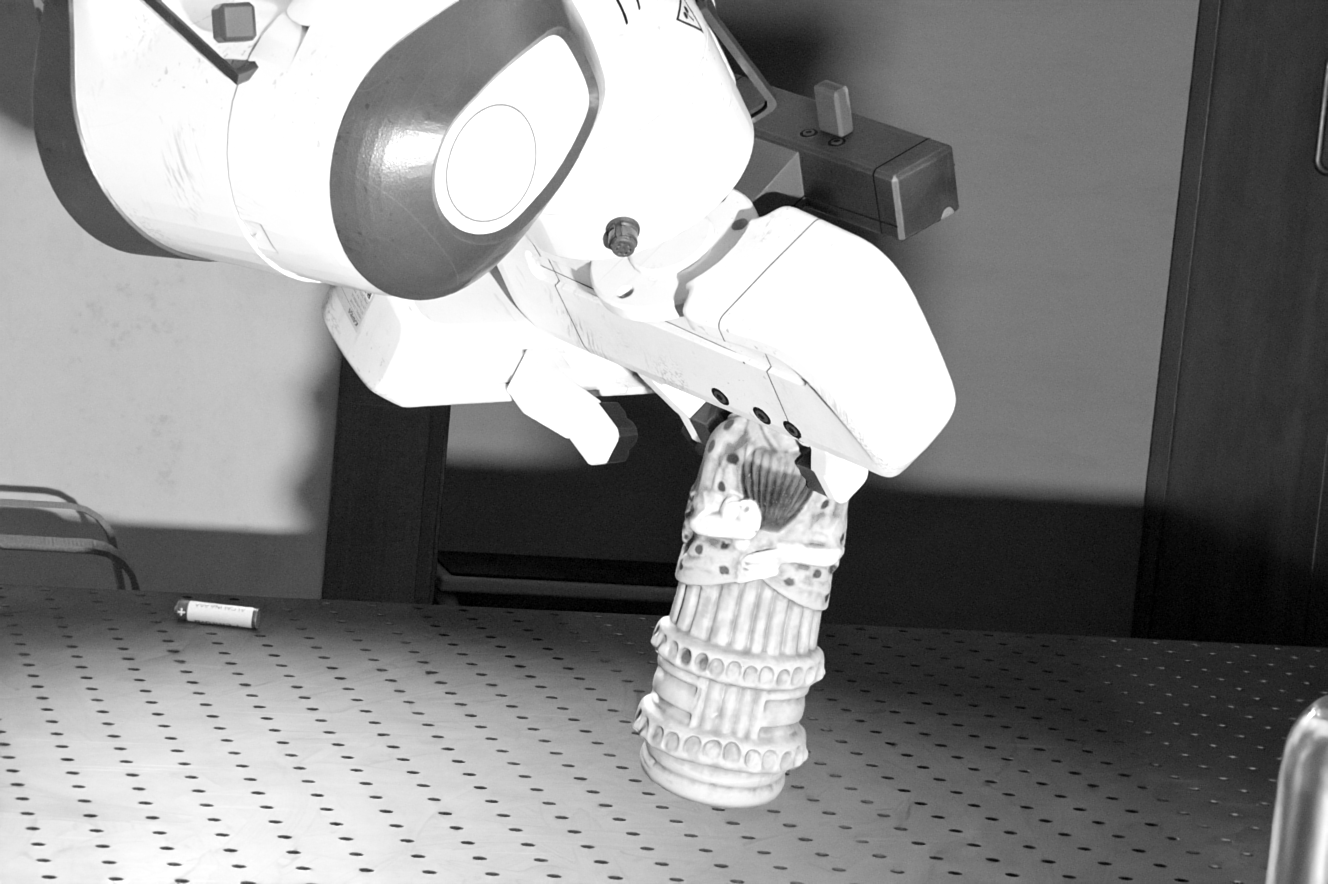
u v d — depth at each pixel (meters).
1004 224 4.391
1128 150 4.411
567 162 1.210
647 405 4.327
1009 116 4.373
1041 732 1.918
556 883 1.524
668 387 1.422
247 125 1.188
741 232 1.335
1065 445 4.447
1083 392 4.442
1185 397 4.351
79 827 1.543
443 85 1.169
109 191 1.244
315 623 2.028
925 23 4.334
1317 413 3.985
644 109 1.257
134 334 2.660
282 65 1.185
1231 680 2.112
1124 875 1.628
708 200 1.287
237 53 1.199
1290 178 4.098
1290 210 4.093
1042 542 4.458
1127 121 4.406
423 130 1.166
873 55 4.326
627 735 1.818
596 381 1.490
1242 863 1.671
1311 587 3.973
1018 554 4.454
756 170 1.358
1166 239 4.438
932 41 4.339
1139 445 4.468
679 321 1.348
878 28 4.323
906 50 4.334
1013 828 1.698
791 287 1.291
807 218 1.314
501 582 4.124
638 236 1.284
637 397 4.323
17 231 2.631
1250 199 4.201
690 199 1.283
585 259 1.296
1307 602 3.981
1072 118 4.390
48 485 2.662
